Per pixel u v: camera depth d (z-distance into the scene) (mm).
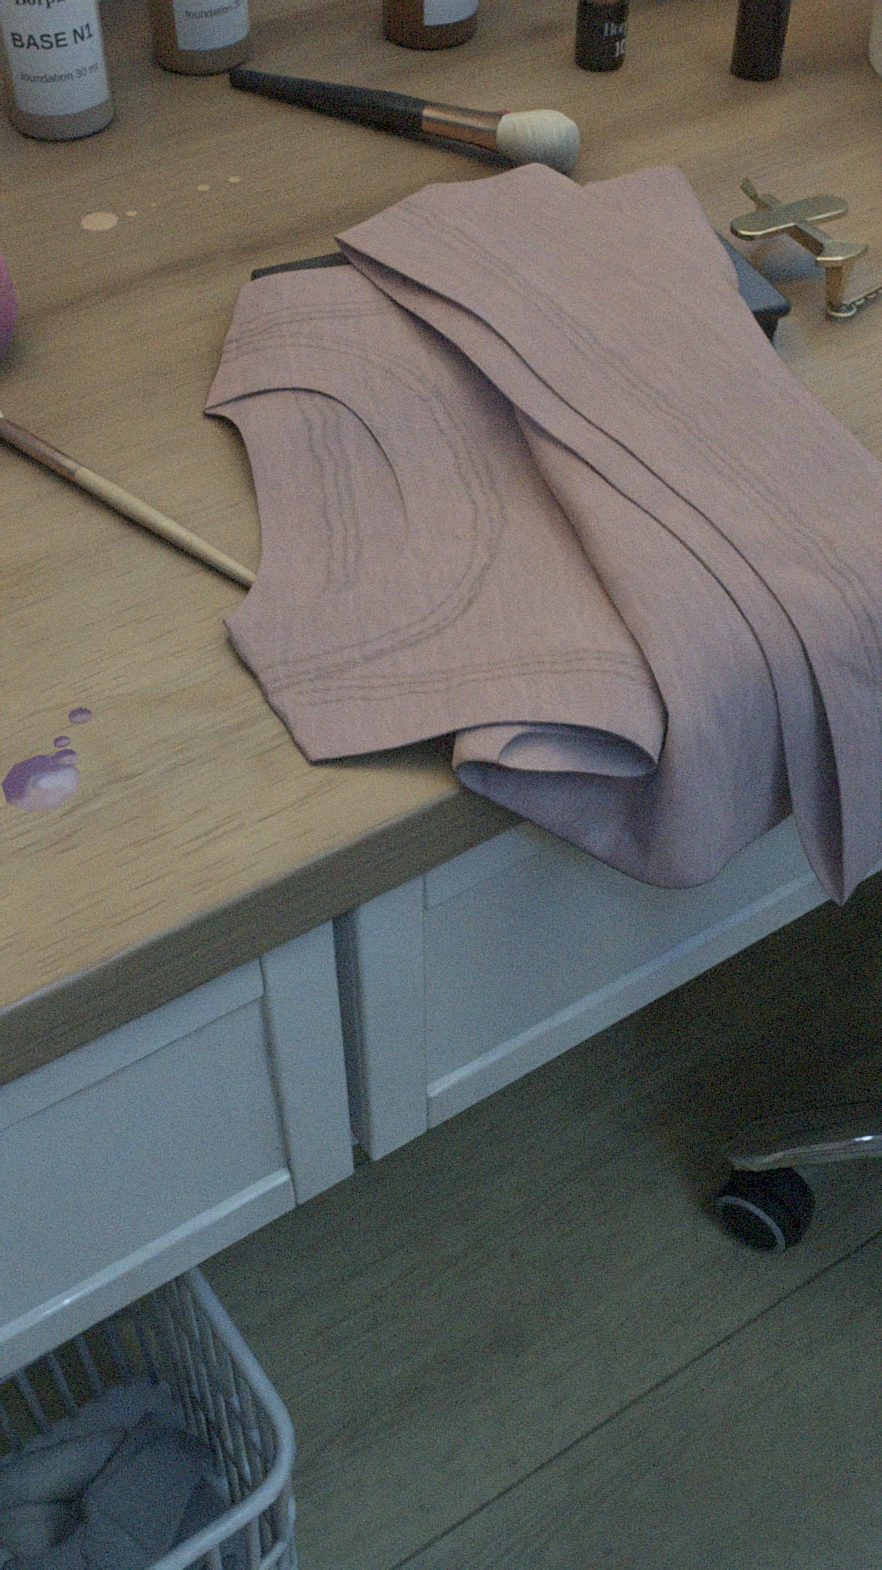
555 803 369
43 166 561
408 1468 1016
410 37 620
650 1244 1118
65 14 542
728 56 618
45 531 423
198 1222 439
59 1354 1067
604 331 446
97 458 445
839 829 418
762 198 510
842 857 419
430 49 625
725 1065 1216
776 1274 1102
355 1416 1038
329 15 647
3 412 460
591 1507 999
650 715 366
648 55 620
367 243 477
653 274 456
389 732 366
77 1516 882
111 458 445
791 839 500
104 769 365
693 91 598
